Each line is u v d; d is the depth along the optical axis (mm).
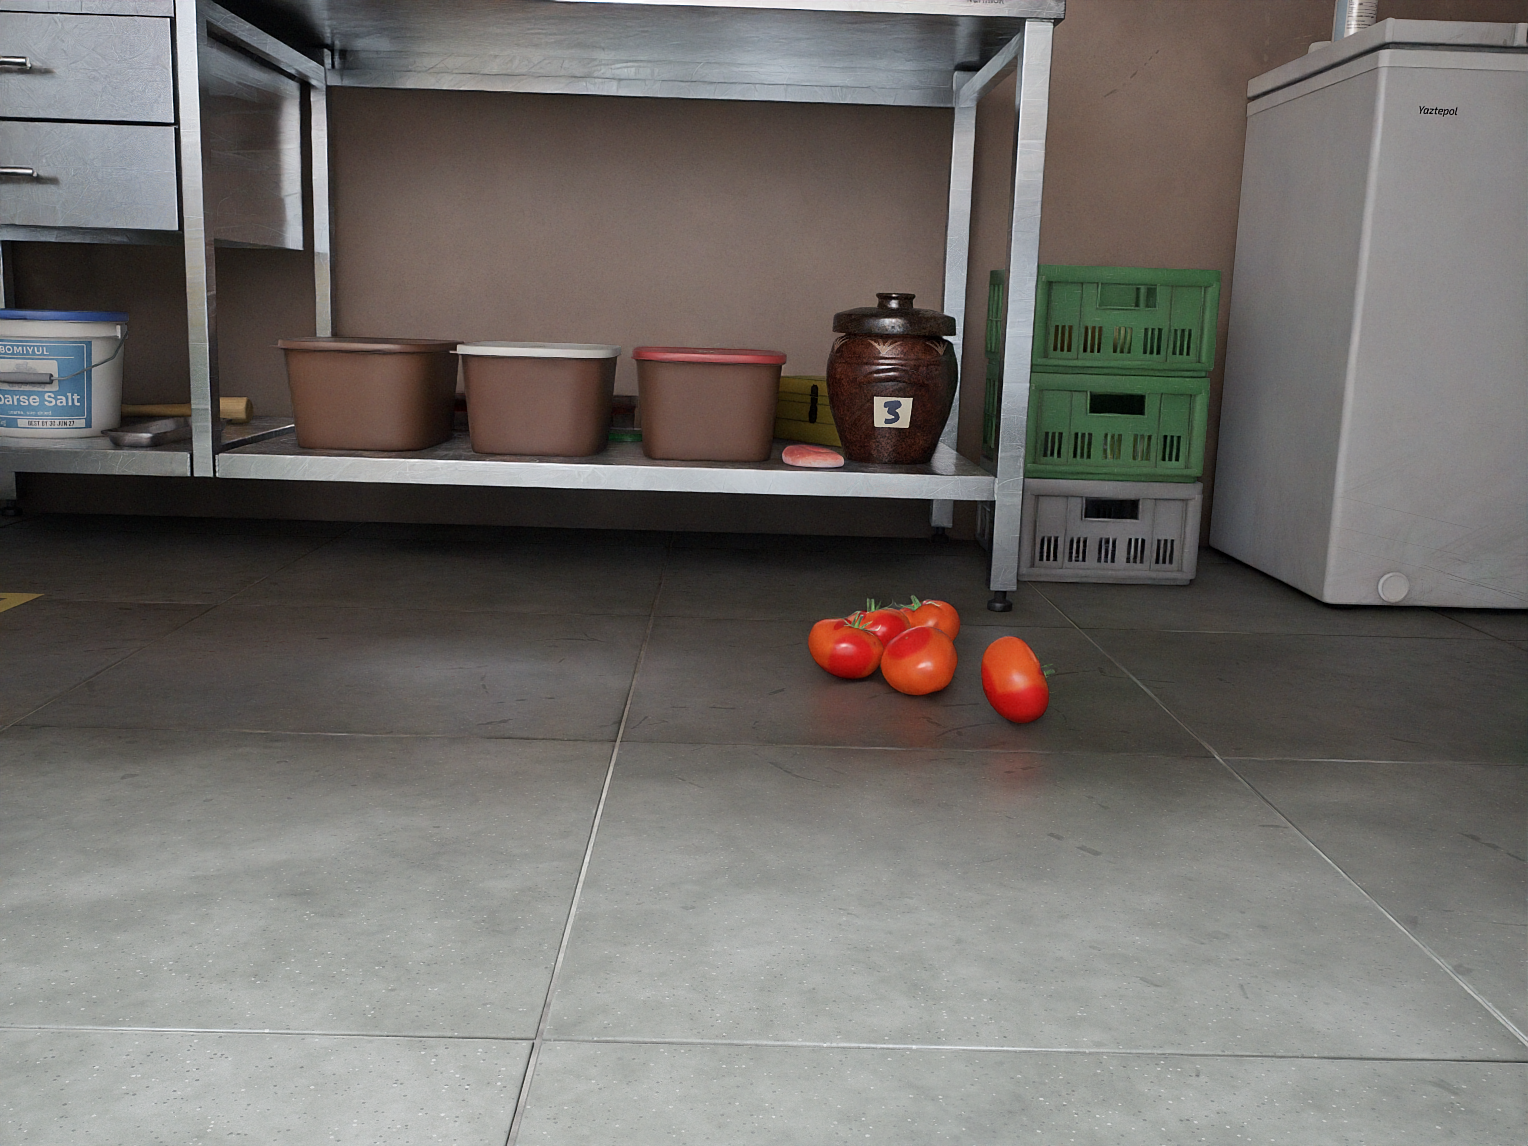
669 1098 793
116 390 2271
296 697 1562
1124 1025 892
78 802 1221
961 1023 888
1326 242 2248
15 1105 766
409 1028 860
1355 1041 882
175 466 2080
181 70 1979
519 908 1036
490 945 975
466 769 1340
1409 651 1962
